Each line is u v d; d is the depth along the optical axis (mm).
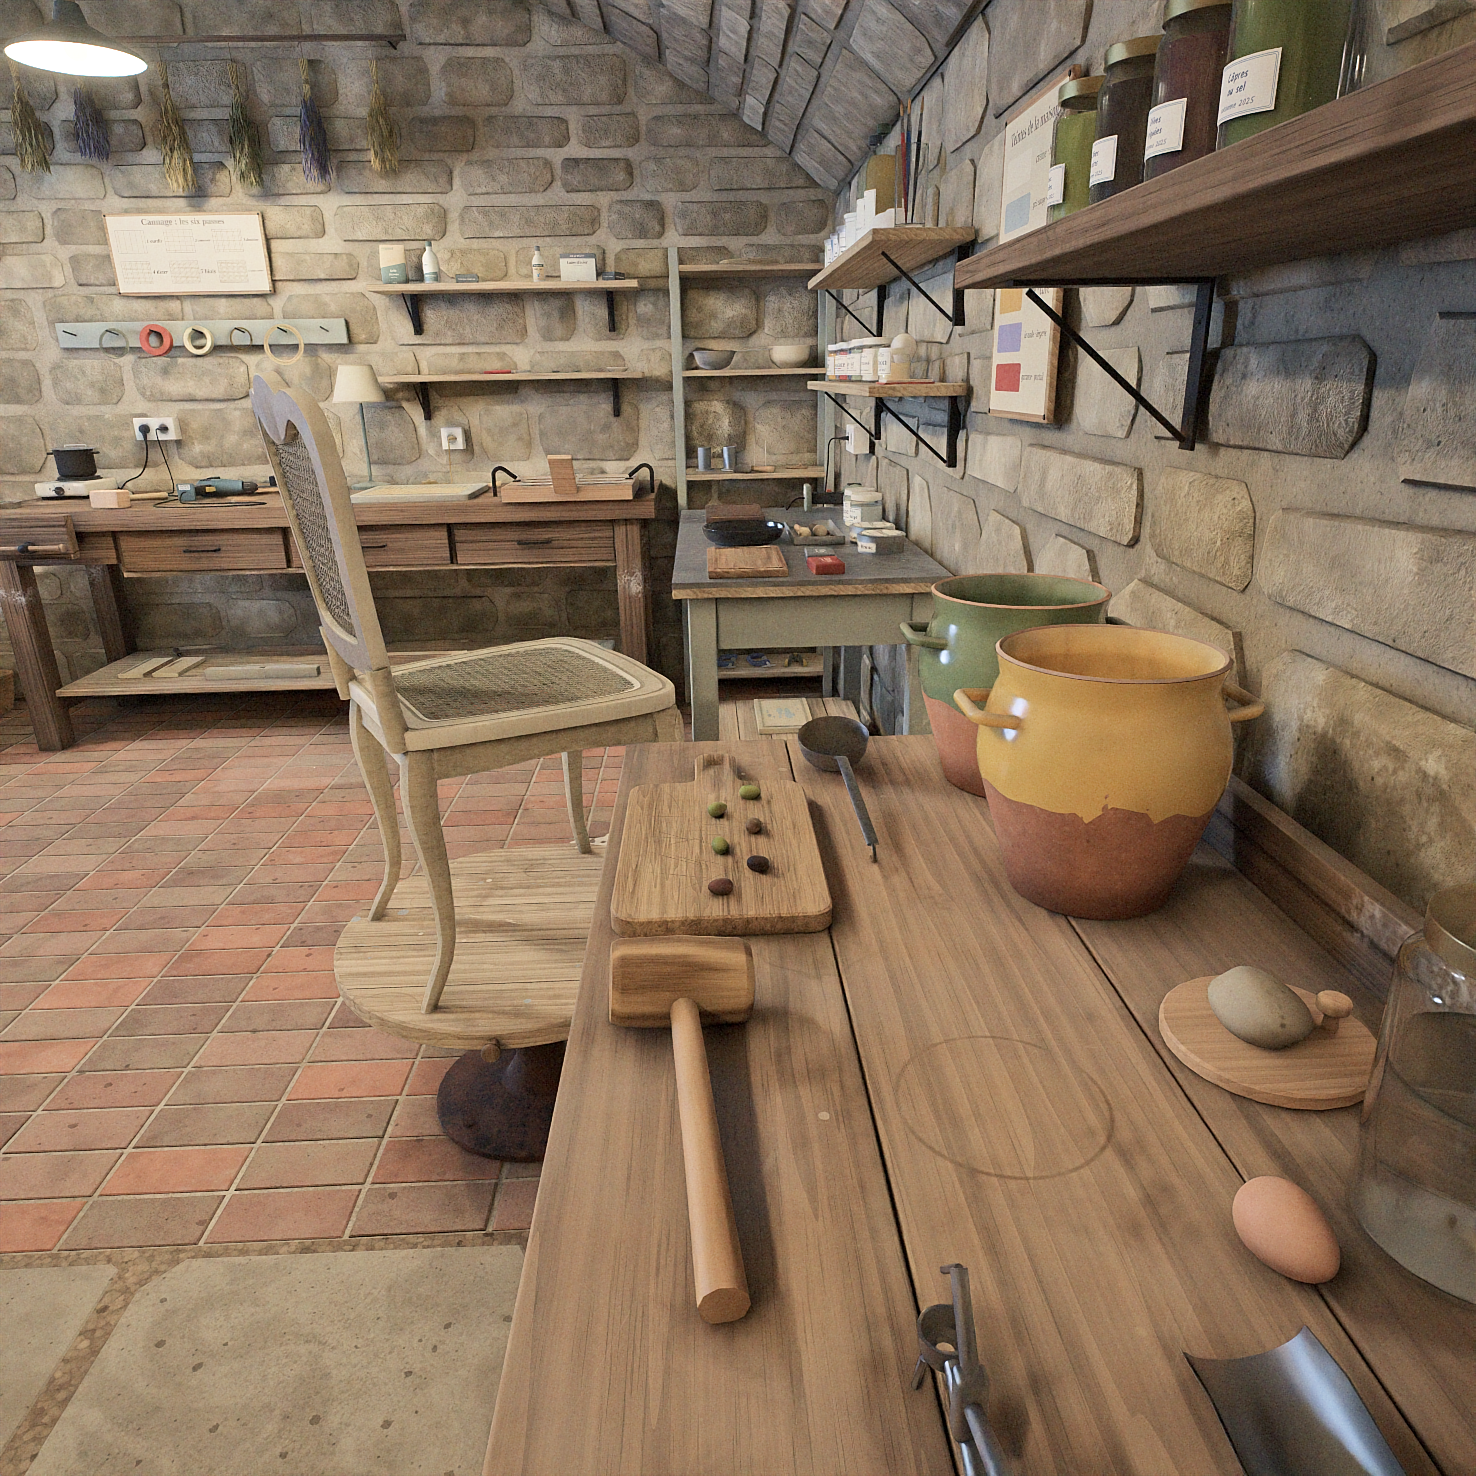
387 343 4042
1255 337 1014
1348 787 861
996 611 1034
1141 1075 684
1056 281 1037
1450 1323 504
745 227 3946
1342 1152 614
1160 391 1200
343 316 3990
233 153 3656
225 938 2512
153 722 4126
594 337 4059
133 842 3050
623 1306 521
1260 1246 526
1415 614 773
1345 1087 651
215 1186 1738
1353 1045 691
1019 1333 503
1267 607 1008
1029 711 830
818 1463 445
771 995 779
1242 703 874
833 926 874
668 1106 663
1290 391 932
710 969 717
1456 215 634
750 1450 450
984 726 885
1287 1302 517
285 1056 2070
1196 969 802
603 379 4106
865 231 2296
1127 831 813
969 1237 559
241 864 2896
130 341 3961
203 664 4105
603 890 943
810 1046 719
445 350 4060
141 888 2777
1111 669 955
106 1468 1289
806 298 4036
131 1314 1501
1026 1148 622
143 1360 1430
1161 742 789
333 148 3801
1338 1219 566
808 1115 653
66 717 3850
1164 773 791
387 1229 1643
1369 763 834
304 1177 1754
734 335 4068
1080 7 1403
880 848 1015
